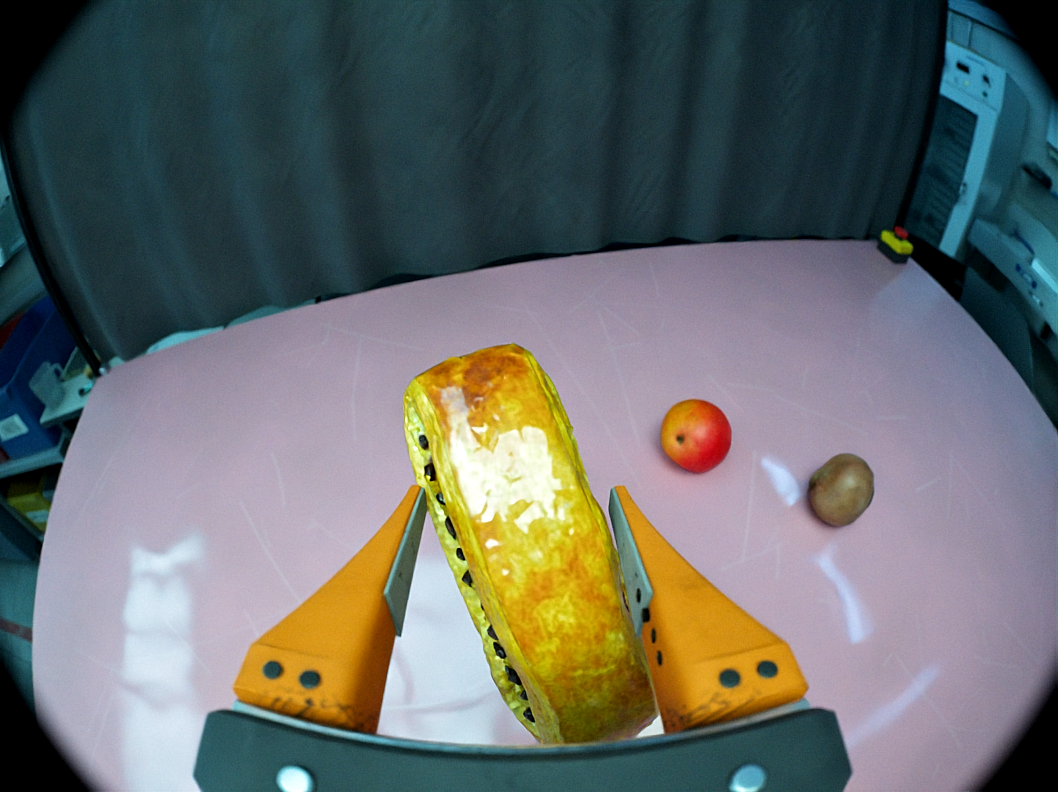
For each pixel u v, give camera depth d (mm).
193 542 380
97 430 478
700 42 514
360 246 632
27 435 686
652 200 709
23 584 870
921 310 679
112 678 240
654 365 560
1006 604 271
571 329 606
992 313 1082
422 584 374
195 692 266
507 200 658
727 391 529
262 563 375
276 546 389
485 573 118
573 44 488
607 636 119
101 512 383
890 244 797
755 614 344
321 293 676
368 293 675
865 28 470
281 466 456
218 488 430
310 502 427
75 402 713
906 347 596
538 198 672
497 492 122
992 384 536
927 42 463
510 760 51
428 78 476
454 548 139
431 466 139
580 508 125
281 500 426
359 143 530
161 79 326
